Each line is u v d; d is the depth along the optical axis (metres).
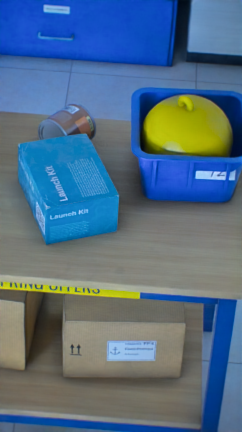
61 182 2.862
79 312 3.107
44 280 2.788
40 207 2.850
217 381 2.995
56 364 3.242
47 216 2.812
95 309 3.116
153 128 2.936
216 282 2.800
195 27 4.490
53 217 2.820
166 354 3.166
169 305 3.138
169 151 2.911
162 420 3.119
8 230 2.898
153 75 4.586
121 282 2.786
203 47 4.542
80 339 3.123
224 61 4.646
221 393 3.021
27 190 2.950
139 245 2.879
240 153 2.971
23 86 4.497
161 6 4.461
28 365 3.235
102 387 3.191
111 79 4.554
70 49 4.601
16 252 2.843
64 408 3.134
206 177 2.932
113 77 4.564
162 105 2.962
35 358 3.254
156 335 3.120
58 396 3.162
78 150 2.953
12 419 3.145
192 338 3.332
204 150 2.908
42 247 2.860
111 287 2.790
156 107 2.975
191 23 4.480
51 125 3.054
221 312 2.847
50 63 4.613
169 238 2.902
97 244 2.876
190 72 4.611
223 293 2.781
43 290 2.849
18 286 2.846
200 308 3.418
